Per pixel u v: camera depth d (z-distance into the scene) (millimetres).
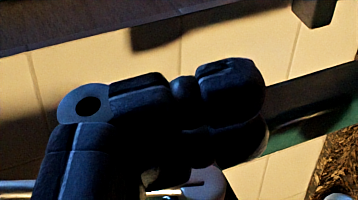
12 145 523
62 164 115
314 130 437
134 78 131
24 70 464
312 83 435
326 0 505
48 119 518
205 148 141
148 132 126
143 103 125
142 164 138
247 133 139
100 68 500
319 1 502
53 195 110
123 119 123
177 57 532
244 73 127
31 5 501
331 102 423
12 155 533
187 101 126
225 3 510
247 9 526
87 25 480
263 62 596
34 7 499
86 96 130
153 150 133
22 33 470
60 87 495
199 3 509
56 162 116
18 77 467
